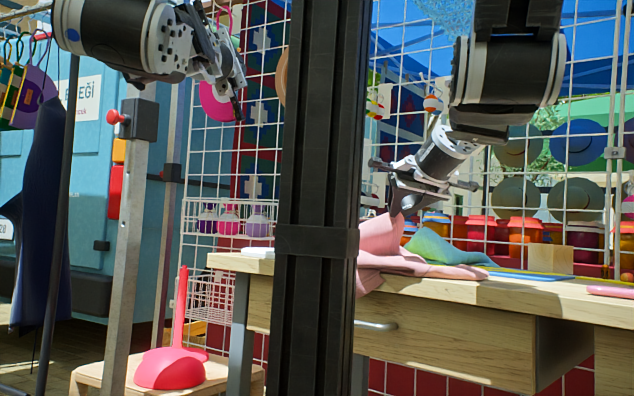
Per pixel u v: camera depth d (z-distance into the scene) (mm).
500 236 1987
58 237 1786
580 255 1723
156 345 2265
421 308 743
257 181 2720
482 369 692
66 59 3175
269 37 2787
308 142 465
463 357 707
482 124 567
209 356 1433
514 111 524
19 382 2729
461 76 469
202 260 3242
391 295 770
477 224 1773
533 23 450
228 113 1627
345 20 474
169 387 1145
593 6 3697
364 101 505
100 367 1293
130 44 450
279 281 462
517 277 840
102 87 2966
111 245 2847
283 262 462
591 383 1504
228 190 3397
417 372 1773
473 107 531
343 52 473
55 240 1786
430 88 4569
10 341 3539
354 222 484
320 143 462
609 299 635
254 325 908
